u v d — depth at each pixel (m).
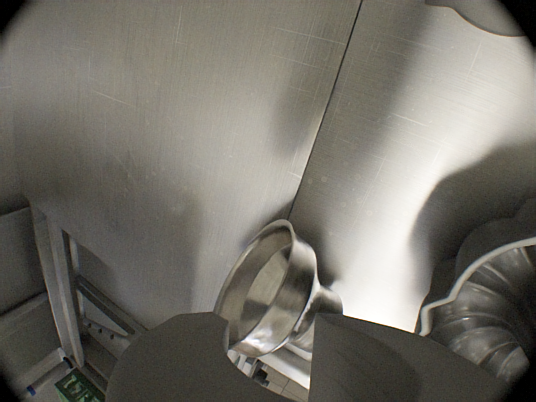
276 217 0.313
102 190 0.451
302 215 0.297
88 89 0.391
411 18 0.198
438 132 0.216
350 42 0.224
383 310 0.289
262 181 0.306
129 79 0.347
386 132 0.235
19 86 0.491
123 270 0.500
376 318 0.296
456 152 0.214
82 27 0.359
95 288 0.795
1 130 0.531
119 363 0.052
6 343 0.670
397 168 0.240
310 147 0.269
